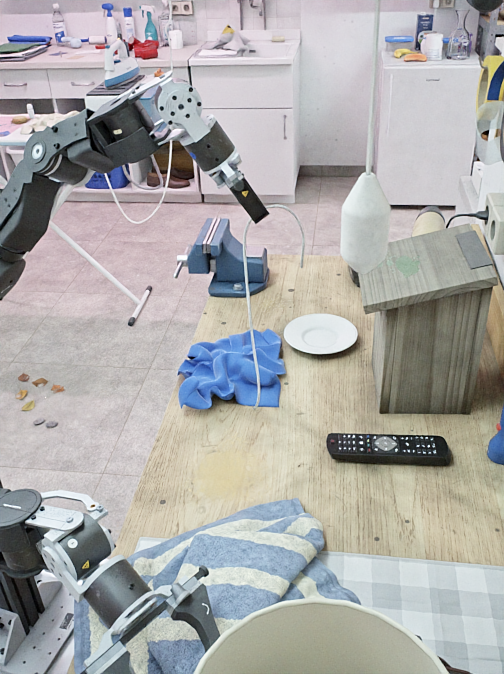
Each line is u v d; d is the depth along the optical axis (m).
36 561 0.739
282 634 0.443
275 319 1.394
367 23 4.119
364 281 1.051
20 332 3.093
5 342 3.026
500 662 0.753
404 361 1.065
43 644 1.247
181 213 4.220
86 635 0.797
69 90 4.000
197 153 0.877
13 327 3.133
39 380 2.756
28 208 0.971
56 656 1.232
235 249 1.494
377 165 3.981
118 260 3.689
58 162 0.931
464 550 0.885
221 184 0.902
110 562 0.688
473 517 0.931
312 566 0.850
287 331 1.319
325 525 0.929
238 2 4.049
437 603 0.819
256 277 1.492
